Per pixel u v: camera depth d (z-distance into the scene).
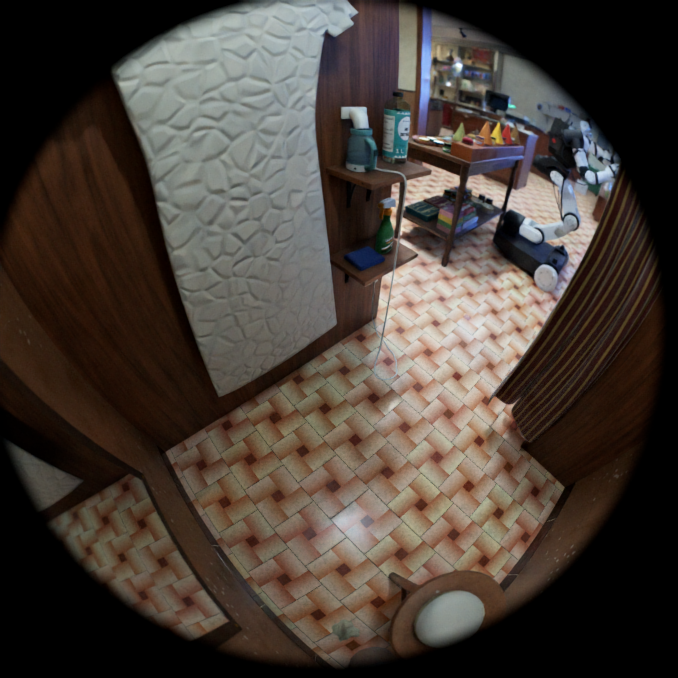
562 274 2.010
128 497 0.517
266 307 0.903
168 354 0.905
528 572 0.630
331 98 0.700
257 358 1.026
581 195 3.815
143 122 0.385
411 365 1.475
